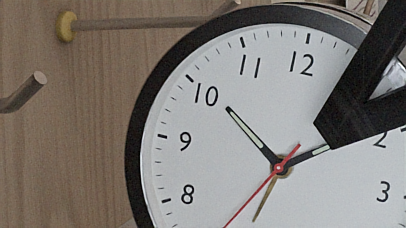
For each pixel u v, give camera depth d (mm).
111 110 656
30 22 572
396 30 282
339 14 317
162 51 711
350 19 315
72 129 618
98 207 651
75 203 626
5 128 558
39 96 585
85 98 628
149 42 694
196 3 752
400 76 305
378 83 301
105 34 643
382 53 288
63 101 607
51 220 604
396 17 281
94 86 636
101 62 642
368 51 291
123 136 672
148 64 695
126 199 682
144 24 575
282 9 314
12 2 556
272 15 315
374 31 287
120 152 670
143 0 683
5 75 555
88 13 624
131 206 335
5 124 558
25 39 569
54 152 602
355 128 304
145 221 334
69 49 609
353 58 295
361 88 297
